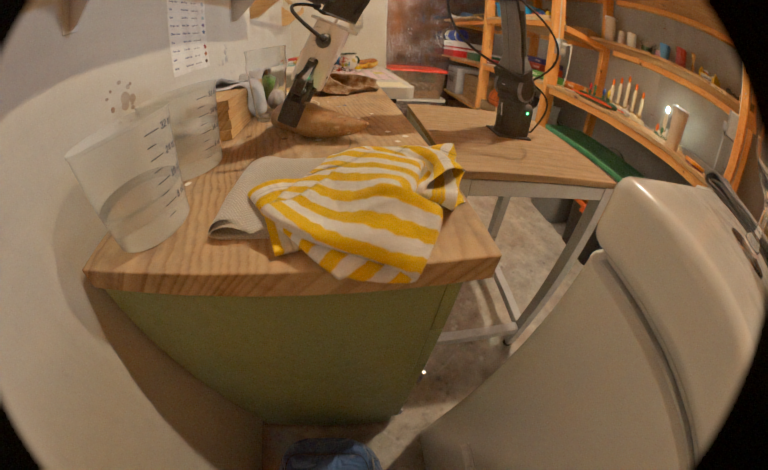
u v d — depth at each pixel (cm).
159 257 19.3
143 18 21.8
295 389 39.7
